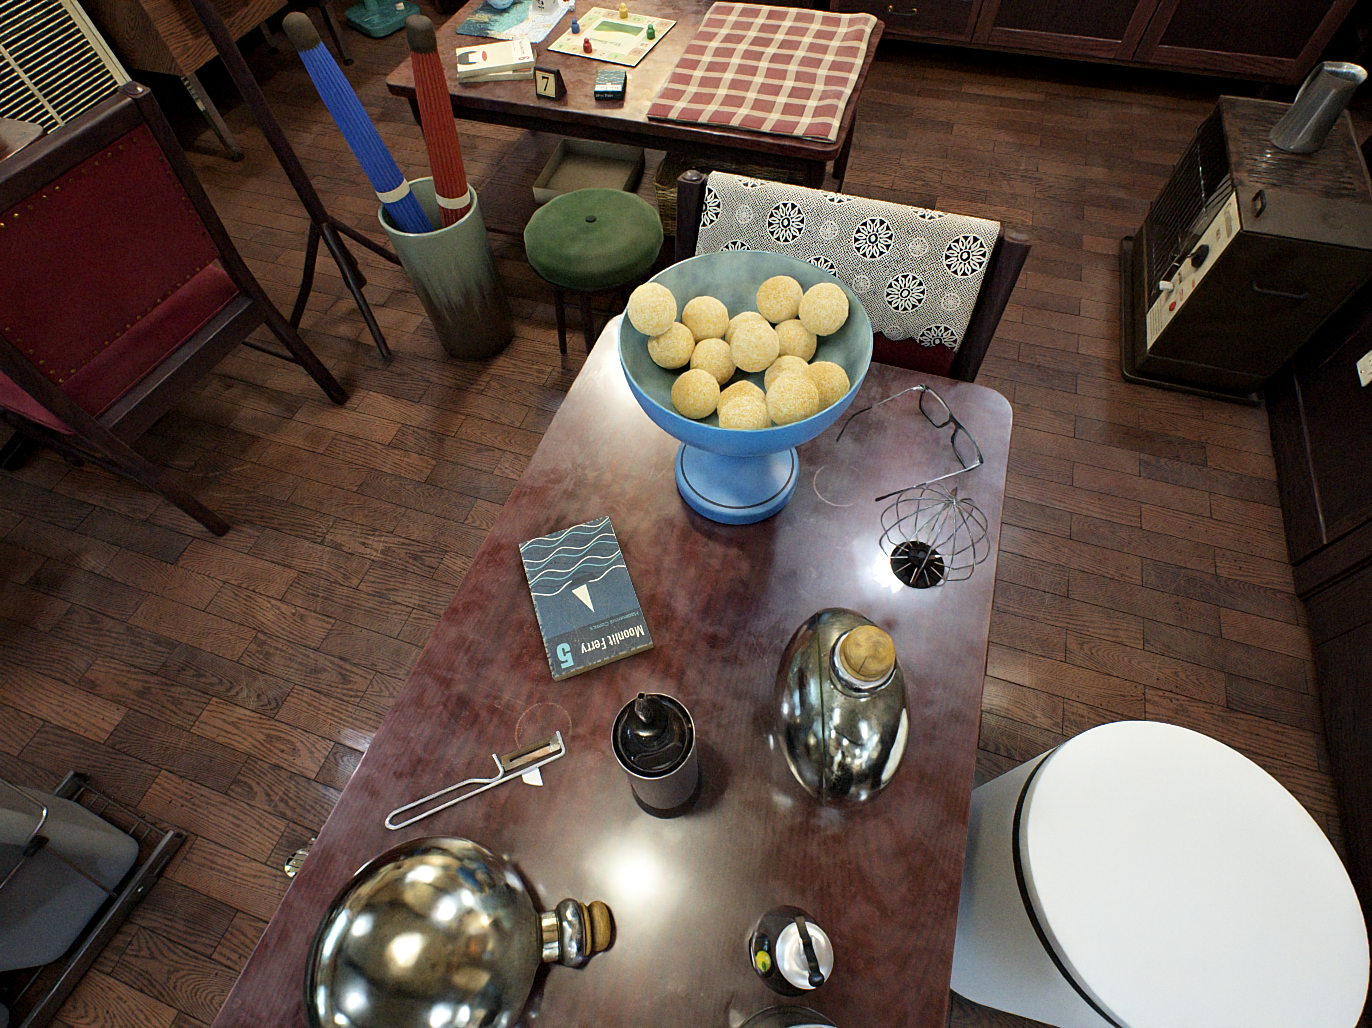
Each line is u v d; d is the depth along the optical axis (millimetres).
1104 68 2593
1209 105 2433
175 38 2113
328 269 2111
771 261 730
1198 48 2254
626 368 641
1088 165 2267
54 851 1025
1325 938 621
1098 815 680
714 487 815
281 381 1863
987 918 782
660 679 732
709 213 948
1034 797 700
